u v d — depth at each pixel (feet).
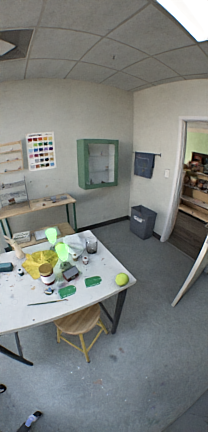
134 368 2.728
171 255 7.087
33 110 5.031
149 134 6.908
